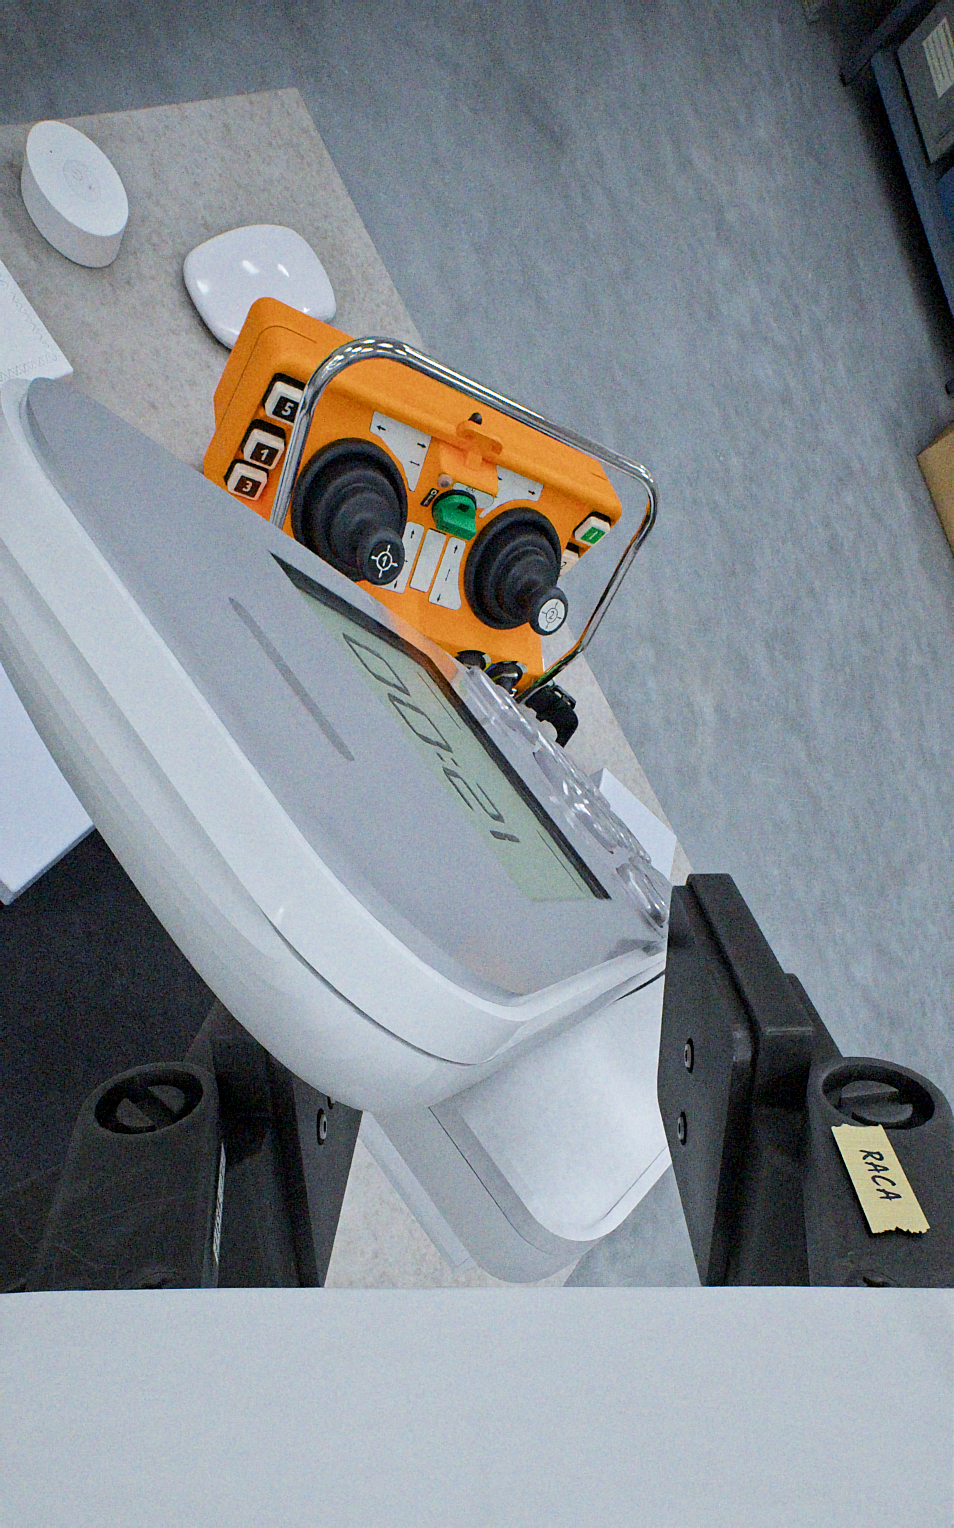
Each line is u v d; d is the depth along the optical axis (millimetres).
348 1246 552
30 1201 77
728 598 2375
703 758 2232
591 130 2238
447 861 60
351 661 80
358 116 1787
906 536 3051
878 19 3330
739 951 95
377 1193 568
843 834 2589
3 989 448
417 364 424
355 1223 557
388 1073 52
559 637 722
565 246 2131
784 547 2573
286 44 1699
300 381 452
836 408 2852
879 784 2748
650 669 2147
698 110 2544
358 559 479
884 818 2743
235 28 1634
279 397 453
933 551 3166
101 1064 473
